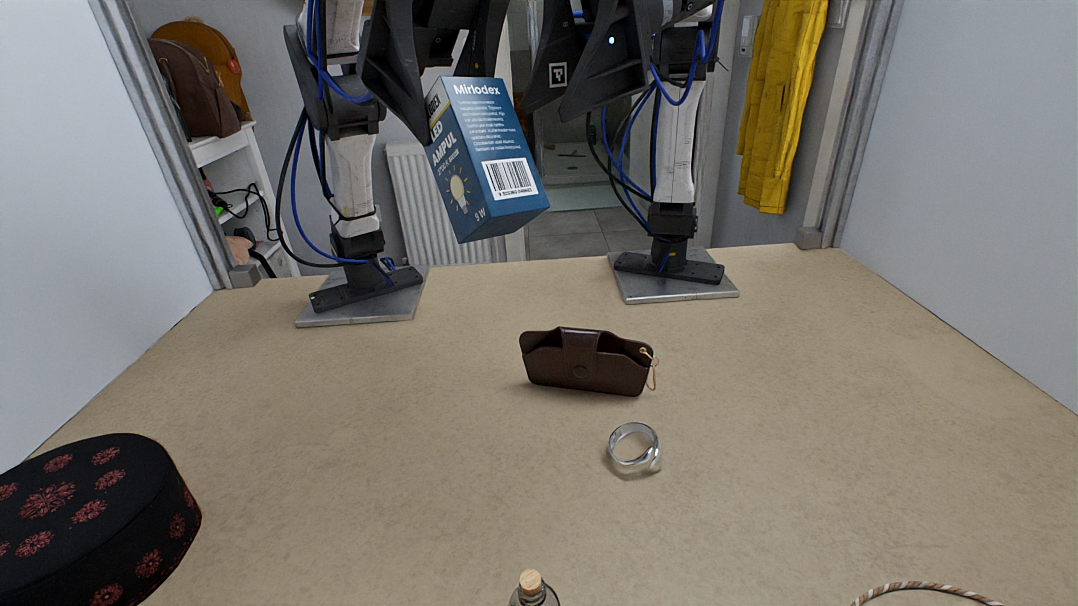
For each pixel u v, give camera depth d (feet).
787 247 3.426
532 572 1.162
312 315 2.849
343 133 2.229
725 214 7.352
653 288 2.926
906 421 1.965
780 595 1.410
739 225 6.882
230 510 1.757
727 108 7.017
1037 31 1.996
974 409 2.003
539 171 12.681
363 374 2.409
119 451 1.655
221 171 6.520
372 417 2.140
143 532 1.467
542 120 12.089
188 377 2.459
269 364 2.521
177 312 2.943
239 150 6.402
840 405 2.061
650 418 2.051
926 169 2.599
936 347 2.369
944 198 2.499
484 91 1.294
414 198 7.146
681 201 2.736
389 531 1.652
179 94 5.292
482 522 1.664
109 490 1.512
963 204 2.392
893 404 2.051
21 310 2.053
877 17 2.700
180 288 2.982
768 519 1.621
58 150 2.265
